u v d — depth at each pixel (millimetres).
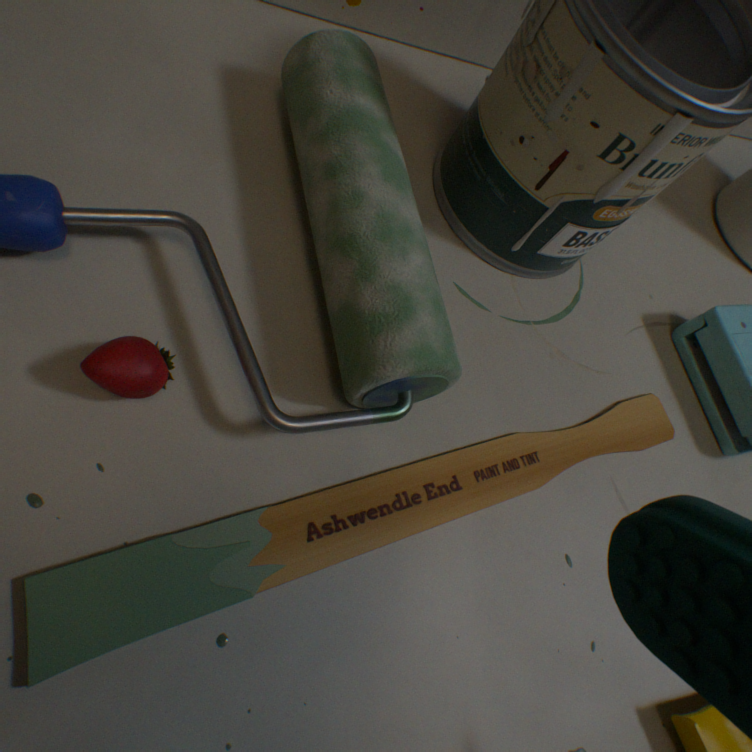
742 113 212
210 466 202
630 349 318
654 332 332
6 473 178
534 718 211
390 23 335
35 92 236
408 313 203
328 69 243
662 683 239
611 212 260
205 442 205
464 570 224
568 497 259
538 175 248
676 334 331
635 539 70
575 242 279
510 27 348
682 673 66
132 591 174
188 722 170
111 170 235
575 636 232
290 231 258
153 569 178
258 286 240
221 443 207
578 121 222
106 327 208
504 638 220
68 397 193
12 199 185
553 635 228
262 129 276
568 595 238
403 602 210
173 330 217
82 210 199
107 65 256
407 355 197
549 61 220
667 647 68
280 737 178
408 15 331
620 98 208
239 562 189
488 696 208
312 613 196
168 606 176
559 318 304
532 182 252
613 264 343
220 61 284
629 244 358
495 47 360
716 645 61
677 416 310
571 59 212
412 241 219
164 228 234
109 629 168
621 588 73
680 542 64
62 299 206
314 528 204
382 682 196
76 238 217
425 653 205
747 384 295
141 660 172
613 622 242
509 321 290
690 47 270
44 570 171
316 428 198
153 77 263
